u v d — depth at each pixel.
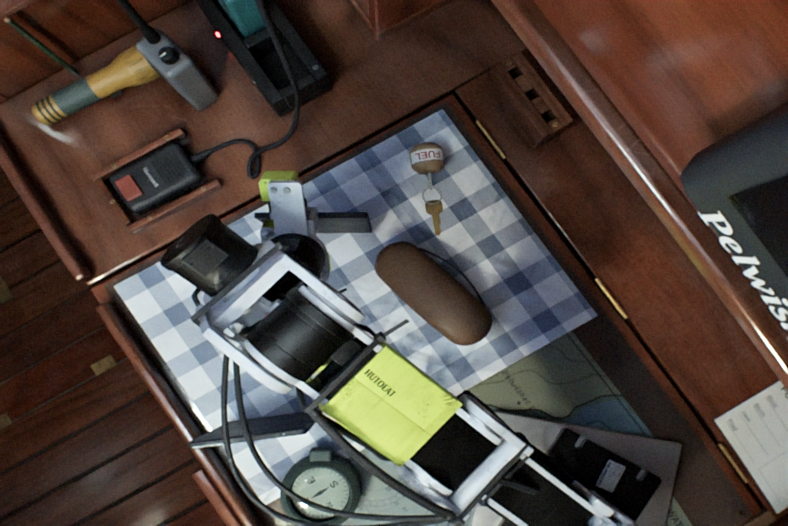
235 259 0.481
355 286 0.783
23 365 1.623
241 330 0.498
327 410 0.447
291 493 0.492
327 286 0.443
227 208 0.796
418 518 0.477
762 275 0.173
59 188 0.796
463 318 0.740
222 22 0.763
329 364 0.480
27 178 0.786
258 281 0.451
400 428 0.460
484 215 0.793
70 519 1.586
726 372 0.782
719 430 0.775
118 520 1.588
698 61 0.177
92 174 0.782
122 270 0.799
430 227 0.791
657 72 0.198
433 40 0.819
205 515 1.591
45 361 1.624
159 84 0.810
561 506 0.588
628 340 0.784
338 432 0.441
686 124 0.202
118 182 0.763
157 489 1.596
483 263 0.788
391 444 0.460
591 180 0.803
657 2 0.176
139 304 0.779
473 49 0.818
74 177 0.797
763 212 0.154
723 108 0.181
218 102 0.808
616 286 0.791
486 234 0.791
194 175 0.771
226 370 0.489
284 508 0.726
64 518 1.586
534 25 0.238
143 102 0.807
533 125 0.750
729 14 0.155
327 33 0.818
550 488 0.582
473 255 0.788
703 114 0.191
